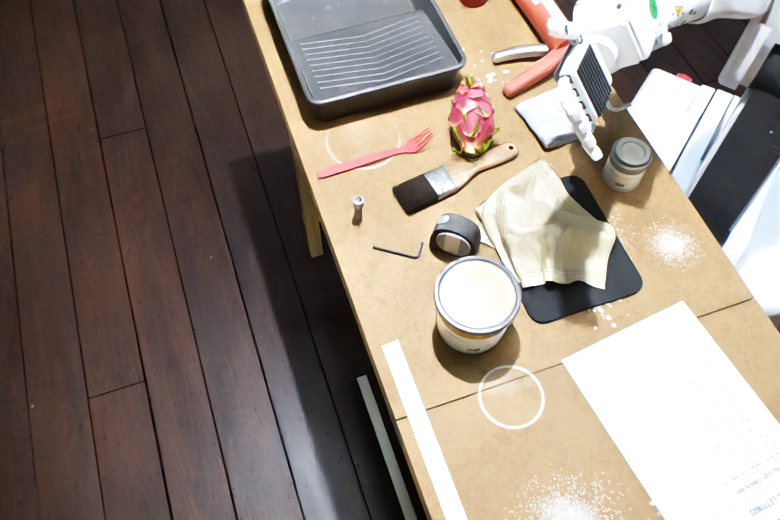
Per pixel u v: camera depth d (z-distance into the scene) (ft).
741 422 3.162
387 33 4.214
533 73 4.082
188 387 5.797
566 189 3.775
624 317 3.421
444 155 3.909
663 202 3.750
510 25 4.408
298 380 5.824
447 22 4.422
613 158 3.655
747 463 3.073
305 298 6.195
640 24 2.976
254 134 7.102
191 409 5.706
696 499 2.999
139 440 5.583
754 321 3.409
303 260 6.385
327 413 5.686
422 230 3.669
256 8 4.489
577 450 3.106
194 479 5.433
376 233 3.661
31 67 7.564
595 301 3.447
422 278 3.530
